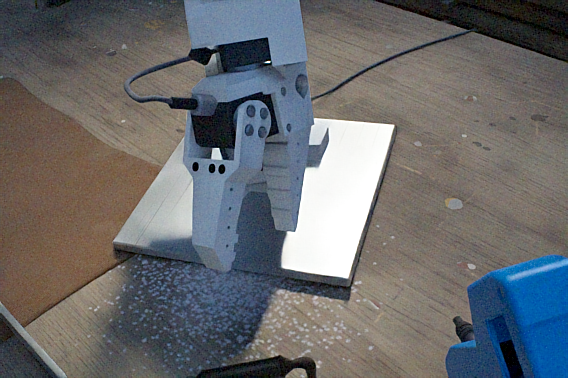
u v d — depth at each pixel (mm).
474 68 656
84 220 541
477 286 299
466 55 677
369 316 435
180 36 783
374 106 623
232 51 349
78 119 666
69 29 839
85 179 582
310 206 508
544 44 1878
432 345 411
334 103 634
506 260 458
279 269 463
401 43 710
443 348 408
